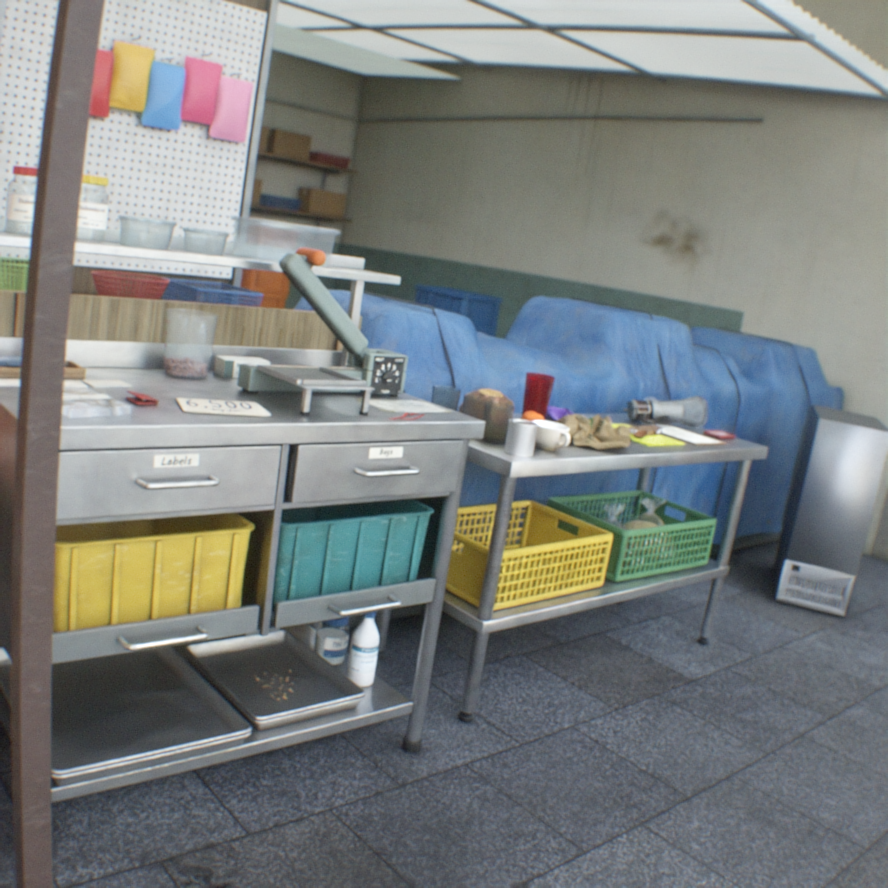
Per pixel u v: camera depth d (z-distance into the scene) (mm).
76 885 1512
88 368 1922
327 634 2284
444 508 2049
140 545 1596
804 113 4845
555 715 2467
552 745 2302
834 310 4767
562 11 4480
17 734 1283
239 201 3247
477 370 2887
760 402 4081
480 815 1951
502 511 2239
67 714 1804
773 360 4250
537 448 2365
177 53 2942
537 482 3182
